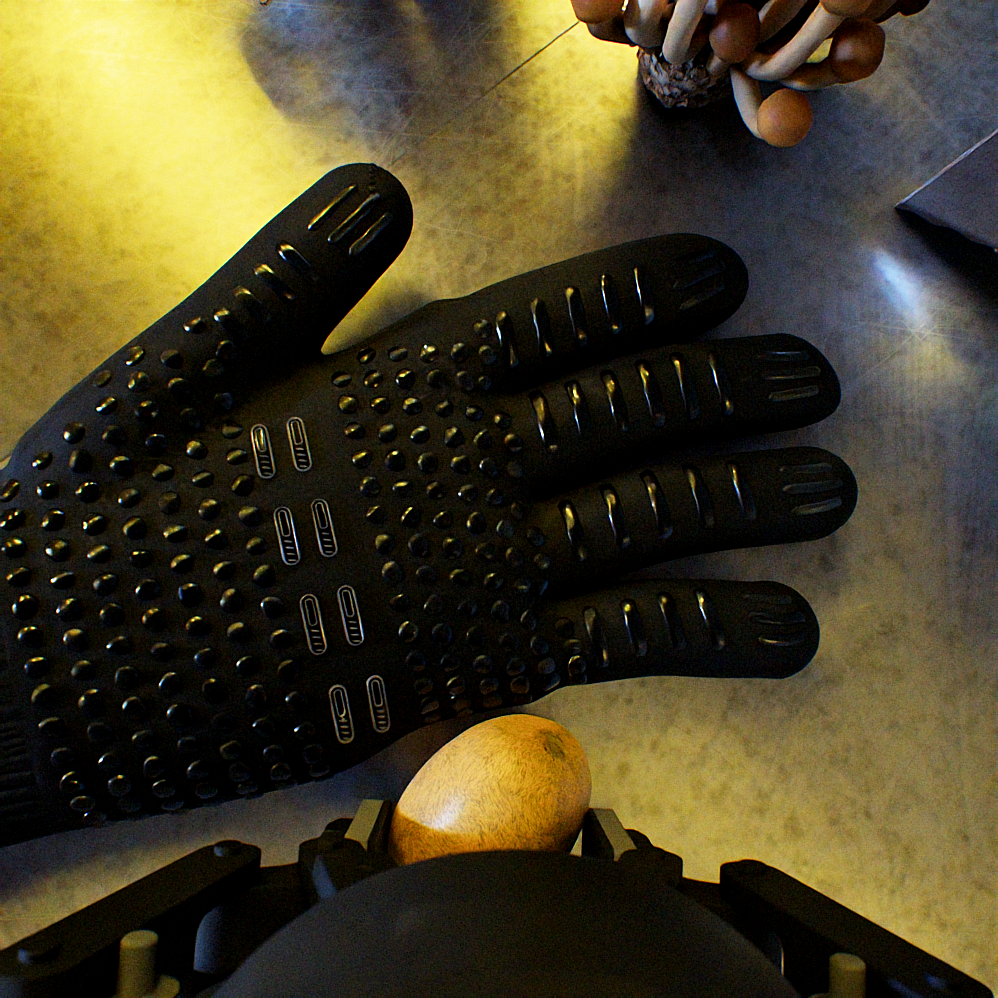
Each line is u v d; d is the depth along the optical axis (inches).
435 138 10.24
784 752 9.38
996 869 9.33
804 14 8.98
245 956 6.10
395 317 9.86
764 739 9.38
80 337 9.59
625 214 10.25
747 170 10.44
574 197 10.24
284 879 6.38
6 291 9.61
